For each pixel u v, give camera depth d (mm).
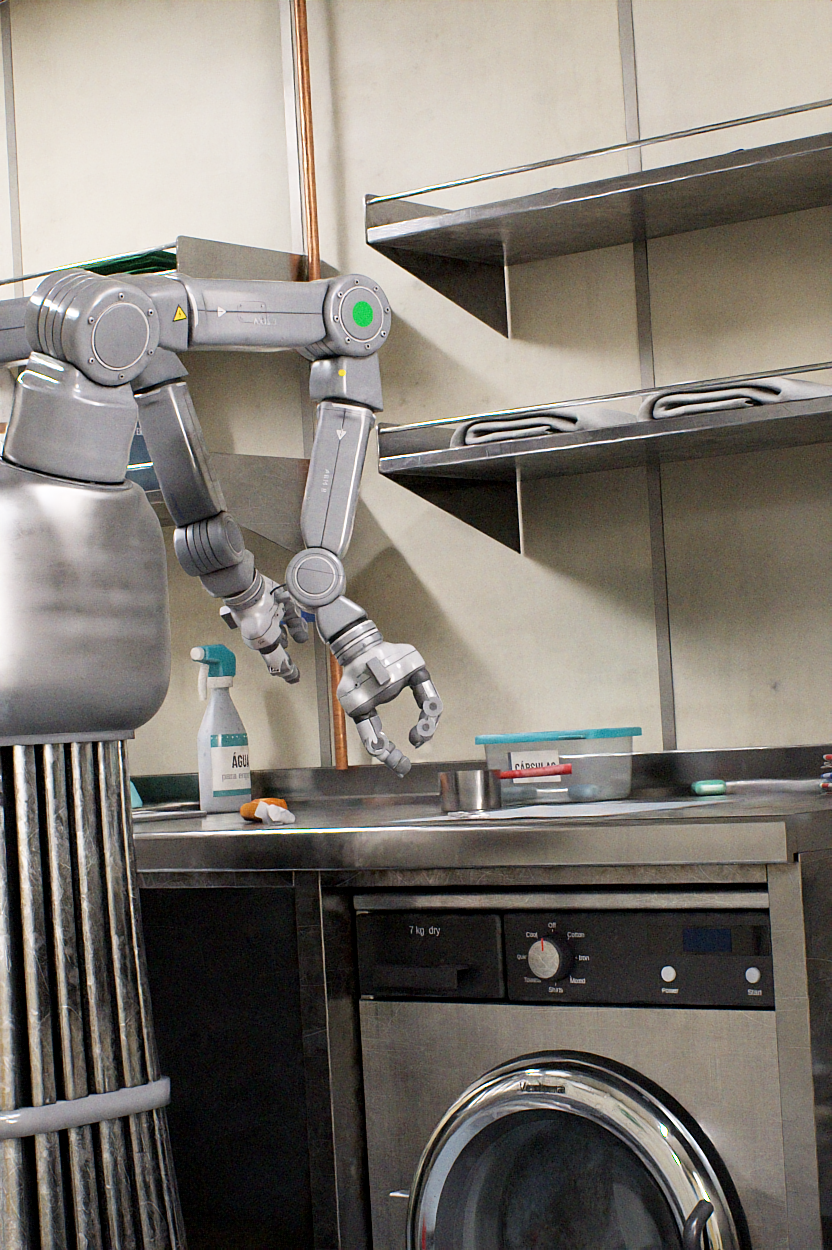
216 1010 3747
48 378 2841
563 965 2879
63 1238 2773
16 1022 2791
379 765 3782
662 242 3504
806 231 3368
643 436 3163
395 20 3784
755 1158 2753
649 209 3302
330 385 3052
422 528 3760
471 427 3435
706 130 3110
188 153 4039
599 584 3572
